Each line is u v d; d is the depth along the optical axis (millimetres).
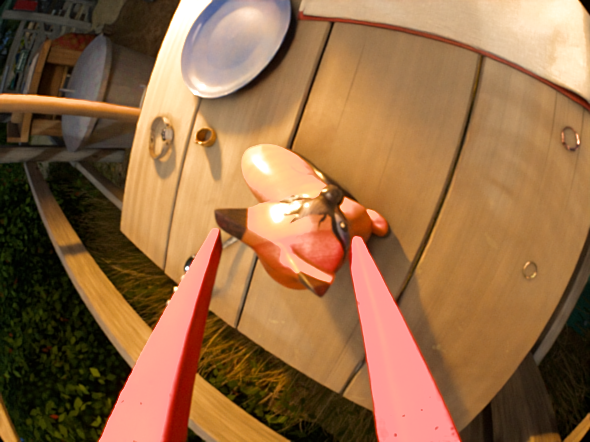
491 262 188
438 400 63
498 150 177
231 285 321
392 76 212
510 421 255
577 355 488
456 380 204
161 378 65
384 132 223
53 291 1187
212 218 325
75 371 905
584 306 536
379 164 228
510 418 261
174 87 346
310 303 273
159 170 372
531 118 156
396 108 215
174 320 83
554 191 153
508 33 145
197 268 103
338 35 230
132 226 424
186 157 340
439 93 195
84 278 546
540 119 152
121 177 1707
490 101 174
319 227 128
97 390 931
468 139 189
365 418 1005
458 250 202
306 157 261
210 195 324
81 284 522
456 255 203
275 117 272
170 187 361
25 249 1289
